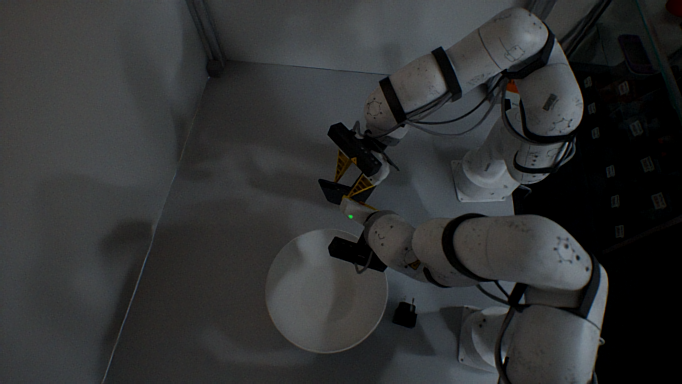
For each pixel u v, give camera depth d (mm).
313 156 1032
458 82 572
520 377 411
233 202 962
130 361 790
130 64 758
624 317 1229
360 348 814
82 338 697
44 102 561
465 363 802
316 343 756
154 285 862
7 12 490
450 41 1037
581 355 383
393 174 1013
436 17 973
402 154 1043
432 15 969
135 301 845
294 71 1171
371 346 816
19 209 537
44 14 546
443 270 495
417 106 604
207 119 1078
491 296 501
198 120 1076
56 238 610
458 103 1131
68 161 620
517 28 526
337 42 1079
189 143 1040
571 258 391
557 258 386
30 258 564
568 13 1594
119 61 723
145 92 821
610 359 1272
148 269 878
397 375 792
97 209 702
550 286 405
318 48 1106
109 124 713
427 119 1101
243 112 1093
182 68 978
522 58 560
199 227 929
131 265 833
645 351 1132
